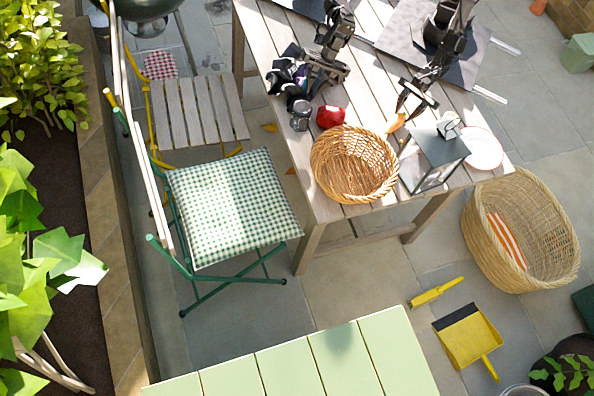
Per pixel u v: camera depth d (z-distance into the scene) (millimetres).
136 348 1388
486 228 1860
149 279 1855
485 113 2540
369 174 1340
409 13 1688
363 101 1482
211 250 1420
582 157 2488
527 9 3103
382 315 1127
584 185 2391
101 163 1678
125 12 1567
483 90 1552
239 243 1445
